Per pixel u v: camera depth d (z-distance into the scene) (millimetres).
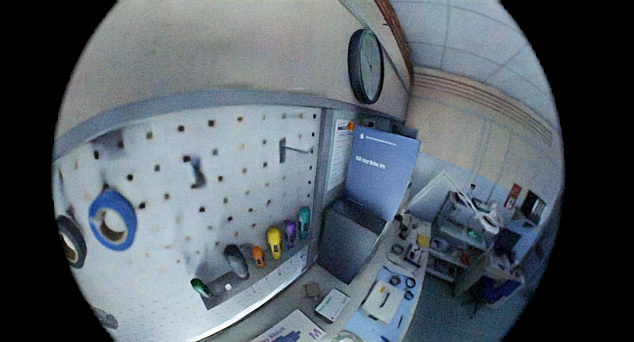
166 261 130
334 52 300
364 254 367
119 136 64
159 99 81
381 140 322
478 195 1081
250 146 200
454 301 865
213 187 175
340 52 315
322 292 432
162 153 111
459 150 1205
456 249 1159
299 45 225
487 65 396
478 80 716
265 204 260
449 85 1053
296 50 226
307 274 503
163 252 127
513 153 589
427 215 1685
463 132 1111
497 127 724
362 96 424
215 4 89
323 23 235
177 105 98
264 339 222
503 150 714
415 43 770
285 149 251
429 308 951
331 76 326
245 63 174
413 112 1511
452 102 1105
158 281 116
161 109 87
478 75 635
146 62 71
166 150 114
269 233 246
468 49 417
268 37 177
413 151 277
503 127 643
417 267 846
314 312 339
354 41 308
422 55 926
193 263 170
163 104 87
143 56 63
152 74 85
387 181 340
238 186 206
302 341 229
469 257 1122
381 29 446
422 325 775
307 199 362
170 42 81
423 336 631
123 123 58
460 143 1175
